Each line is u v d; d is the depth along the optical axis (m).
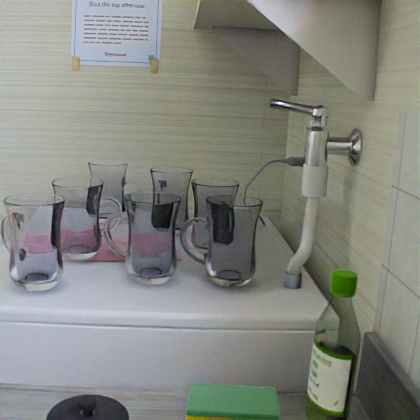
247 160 1.308
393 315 0.615
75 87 1.246
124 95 1.257
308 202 0.796
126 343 0.708
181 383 0.726
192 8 1.223
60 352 0.706
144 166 1.297
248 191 1.325
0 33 1.207
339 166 0.871
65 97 1.250
